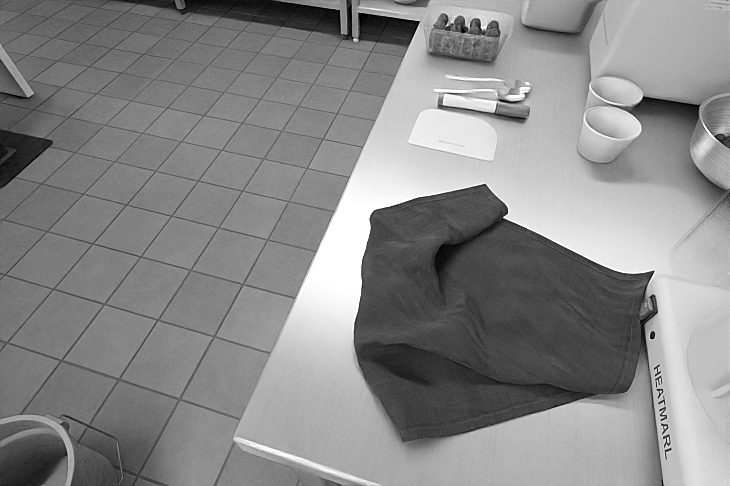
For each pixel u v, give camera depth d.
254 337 1.325
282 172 1.783
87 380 1.238
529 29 0.807
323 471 0.348
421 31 0.798
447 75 0.704
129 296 1.411
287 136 1.928
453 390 0.382
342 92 2.145
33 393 1.214
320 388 0.386
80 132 1.933
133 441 1.139
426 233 0.486
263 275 1.467
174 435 1.149
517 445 0.359
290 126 1.973
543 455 0.354
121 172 1.774
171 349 1.299
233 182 1.744
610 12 0.648
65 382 1.234
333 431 0.364
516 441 0.360
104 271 1.471
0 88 2.086
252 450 0.368
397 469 0.347
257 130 1.953
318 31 2.531
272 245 1.547
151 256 1.512
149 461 1.109
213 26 2.560
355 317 0.416
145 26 2.550
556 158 0.582
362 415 0.372
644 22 0.572
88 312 1.374
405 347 0.403
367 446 0.357
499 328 0.418
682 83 0.616
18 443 0.980
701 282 0.460
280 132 1.946
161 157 1.834
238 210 1.650
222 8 2.704
